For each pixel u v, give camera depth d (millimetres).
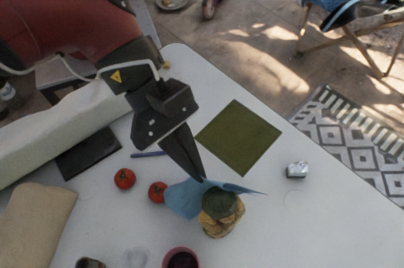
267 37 1821
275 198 626
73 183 665
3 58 303
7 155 586
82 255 587
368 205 607
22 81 1750
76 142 692
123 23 366
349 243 573
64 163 681
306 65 1695
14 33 300
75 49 391
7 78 1730
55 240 593
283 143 689
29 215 556
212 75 801
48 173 681
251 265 563
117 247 592
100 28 354
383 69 1651
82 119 657
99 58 373
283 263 562
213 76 799
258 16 1922
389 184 1317
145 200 638
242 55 1756
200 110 746
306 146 682
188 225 607
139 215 622
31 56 326
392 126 1470
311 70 1671
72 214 630
